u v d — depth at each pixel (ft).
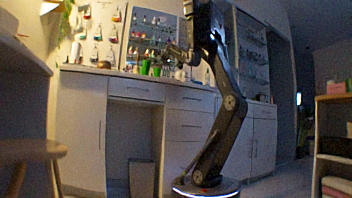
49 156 1.446
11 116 2.058
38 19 3.807
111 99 4.657
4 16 2.023
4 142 1.532
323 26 11.730
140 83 4.794
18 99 2.106
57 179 1.929
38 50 4.017
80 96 4.084
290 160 10.479
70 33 5.238
